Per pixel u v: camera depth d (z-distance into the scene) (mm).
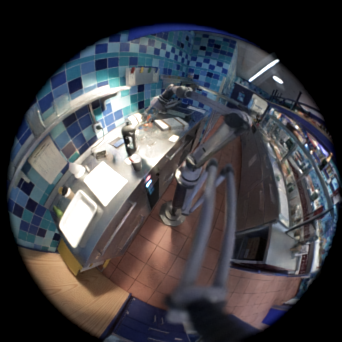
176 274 1037
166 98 390
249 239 915
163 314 557
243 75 1457
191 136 1548
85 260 320
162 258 1129
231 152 2345
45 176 303
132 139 596
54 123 148
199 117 1163
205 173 260
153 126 894
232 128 219
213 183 170
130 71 392
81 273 532
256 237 817
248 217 1026
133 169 620
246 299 736
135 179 588
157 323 366
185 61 670
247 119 194
